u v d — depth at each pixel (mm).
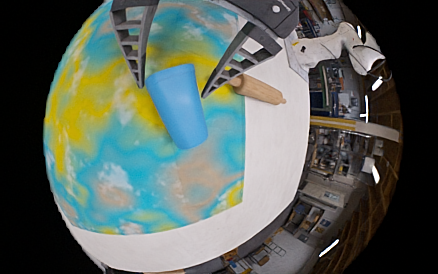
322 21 1094
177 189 177
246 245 2138
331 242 1379
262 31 54
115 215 105
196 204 203
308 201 3324
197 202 204
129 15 54
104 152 101
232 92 208
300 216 3575
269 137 296
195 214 206
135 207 133
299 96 393
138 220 135
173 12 103
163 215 165
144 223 142
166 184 165
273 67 270
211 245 258
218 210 239
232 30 179
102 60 67
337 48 158
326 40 177
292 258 1917
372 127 393
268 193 361
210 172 210
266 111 273
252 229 377
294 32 373
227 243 304
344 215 1592
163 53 126
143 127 136
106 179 102
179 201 182
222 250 302
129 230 119
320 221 2560
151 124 142
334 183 2392
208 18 144
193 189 195
